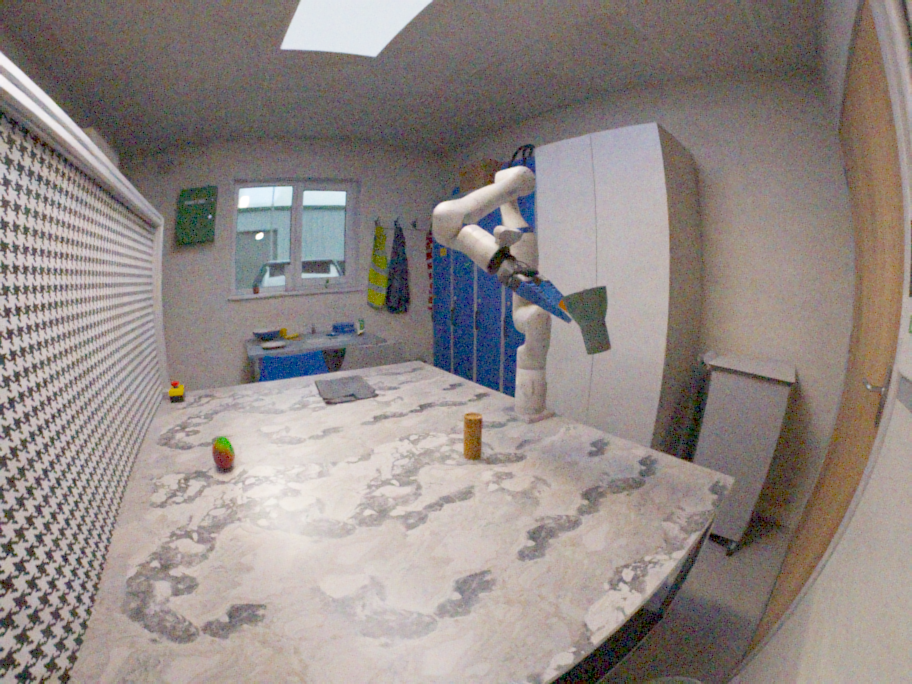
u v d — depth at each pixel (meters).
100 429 0.466
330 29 1.169
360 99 2.148
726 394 1.225
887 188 0.294
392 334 3.577
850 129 0.456
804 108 0.775
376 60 1.608
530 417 1.118
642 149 1.352
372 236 3.296
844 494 0.444
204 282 2.508
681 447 1.472
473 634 0.372
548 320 1.098
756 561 0.993
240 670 0.234
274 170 2.658
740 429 1.163
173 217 2.214
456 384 1.525
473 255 0.804
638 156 1.381
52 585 0.143
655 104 1.606
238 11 0.785
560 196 1.827
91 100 0.813
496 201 0.928
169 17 0.606
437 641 0.359
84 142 0.268
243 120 2.060
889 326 0.347
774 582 0.804
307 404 1.252
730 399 1.208
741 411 1.161
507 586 0.468
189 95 1.363
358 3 0.985
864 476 0.326
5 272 0.158
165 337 2.358
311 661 0.291
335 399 1.304
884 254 0.368
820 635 0.211
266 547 0.511
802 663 0.207
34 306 0.231
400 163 3.299
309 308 3.087
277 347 2.306
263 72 1.451
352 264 3.333
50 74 0.470
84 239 0.401
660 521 0.576
